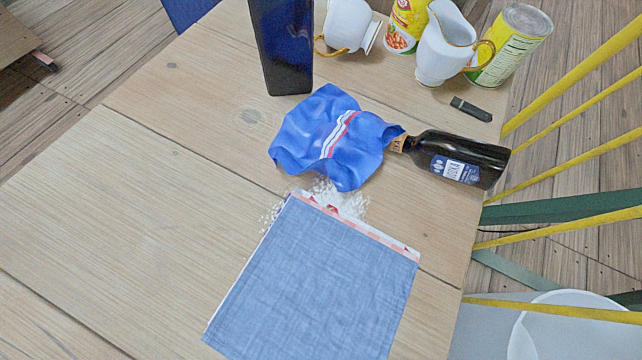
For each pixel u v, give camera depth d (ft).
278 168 1.119
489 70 1.312
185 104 1.227
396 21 1.338
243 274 0.912
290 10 0.894
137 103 1.209
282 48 1.029
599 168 3.747
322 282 0.920
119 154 1.091
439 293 0.949
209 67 1.337
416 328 0.895
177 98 1.238
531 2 5.440
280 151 1.035
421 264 0.990
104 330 0.827
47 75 3.717
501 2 5.346
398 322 0.886
